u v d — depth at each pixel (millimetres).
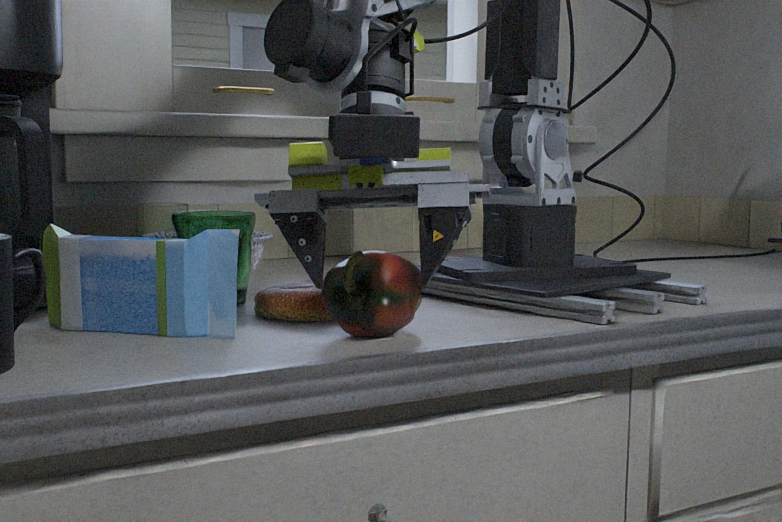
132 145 1177
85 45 1133
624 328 810
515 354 750
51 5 847
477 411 770
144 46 1228
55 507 595
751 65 1524
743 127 1544
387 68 767
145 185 1209
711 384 912
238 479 659
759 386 951
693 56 1631
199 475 643
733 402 933
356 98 692
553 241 965
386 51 770
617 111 1624
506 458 786
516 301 899
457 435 756
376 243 1393
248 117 1210
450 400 764
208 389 616
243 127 1208
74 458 609
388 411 733
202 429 616
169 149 1202
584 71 1575
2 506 578
